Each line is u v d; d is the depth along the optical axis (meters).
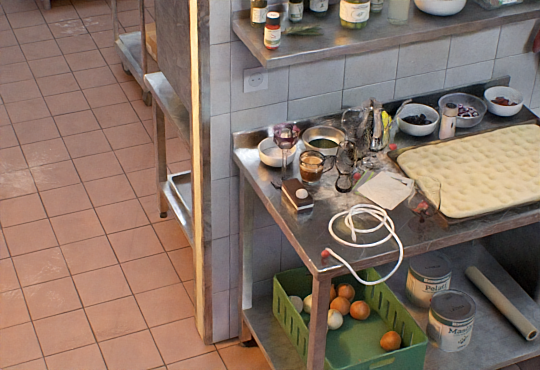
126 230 4.235
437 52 3.330
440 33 2.934
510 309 3.535
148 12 5.936
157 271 4.022
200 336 3.727
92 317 3.794
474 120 3.289
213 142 3.160
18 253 4.088
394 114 3.381
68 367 3.581
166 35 3.659
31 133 4.825
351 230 2.863
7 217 4.284
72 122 4.918
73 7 5.960
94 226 4.249
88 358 3.619
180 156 4.700
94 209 4.348
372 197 2.977
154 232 4.228
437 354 3.408
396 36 2.873
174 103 3.752
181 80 3.600
